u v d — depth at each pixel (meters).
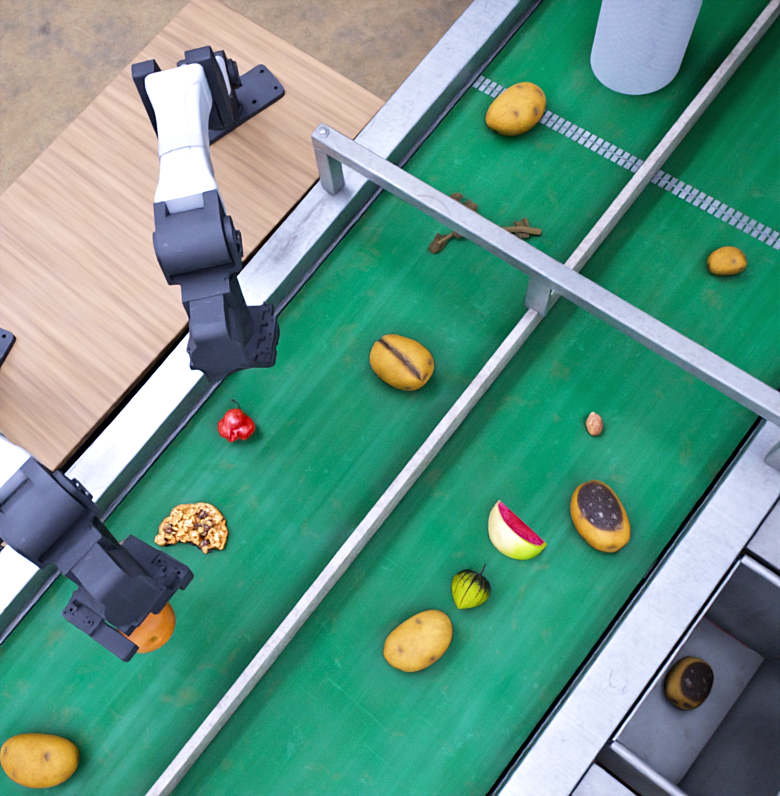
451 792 1.082
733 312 1.209
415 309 1.290
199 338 0.934
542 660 1.112
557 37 1.394
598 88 1.353
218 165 1.437
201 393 1.290
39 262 1.437
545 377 1.225
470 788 1.080
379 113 1.346
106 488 1.231
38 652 1.224
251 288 1.289
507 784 1.030
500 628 1.132
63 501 0.866
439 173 1.354
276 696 1.153
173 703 1.172
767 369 1.177
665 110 1.323
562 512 1.164
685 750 1.277
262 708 1.151
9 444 0.889
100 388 1.347
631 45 1.255
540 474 1.185
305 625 1.175
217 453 1.272
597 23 1.390
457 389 1.241
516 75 1.385
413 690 1.126
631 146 1.313
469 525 1.180
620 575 1.128
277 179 1.410
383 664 1.143
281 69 1.476
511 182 1.328
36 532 0.862
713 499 1.090
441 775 1.090
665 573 1.072
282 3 2.560
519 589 1.143
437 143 1.371
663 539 1.132
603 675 1.048
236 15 1.528
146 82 1.029
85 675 1.203
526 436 1.204
